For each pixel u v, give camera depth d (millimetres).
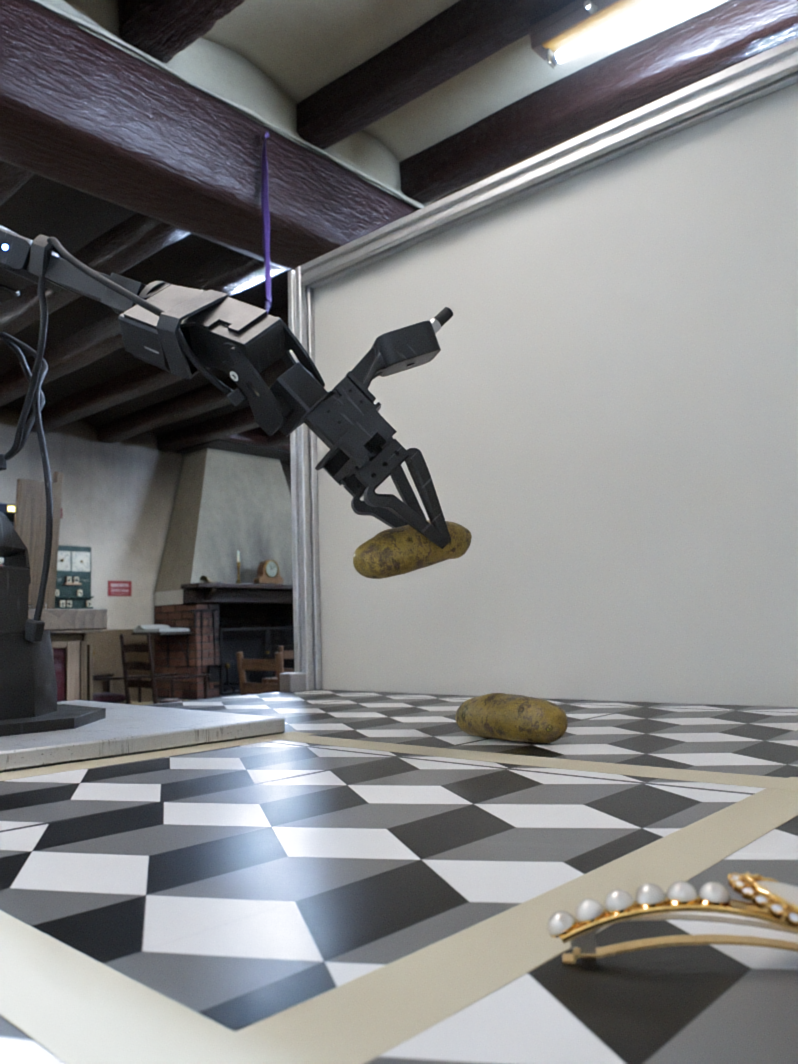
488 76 2998
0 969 224
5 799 466
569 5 2377
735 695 842
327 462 716
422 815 402
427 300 1158
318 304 1314
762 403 840
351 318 1261
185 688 7577
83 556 7497
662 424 913
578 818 385
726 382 866
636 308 941
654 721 736
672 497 900
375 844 351
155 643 7960
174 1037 184
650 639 908
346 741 672
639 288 940
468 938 241
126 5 2451
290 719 852
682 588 887
